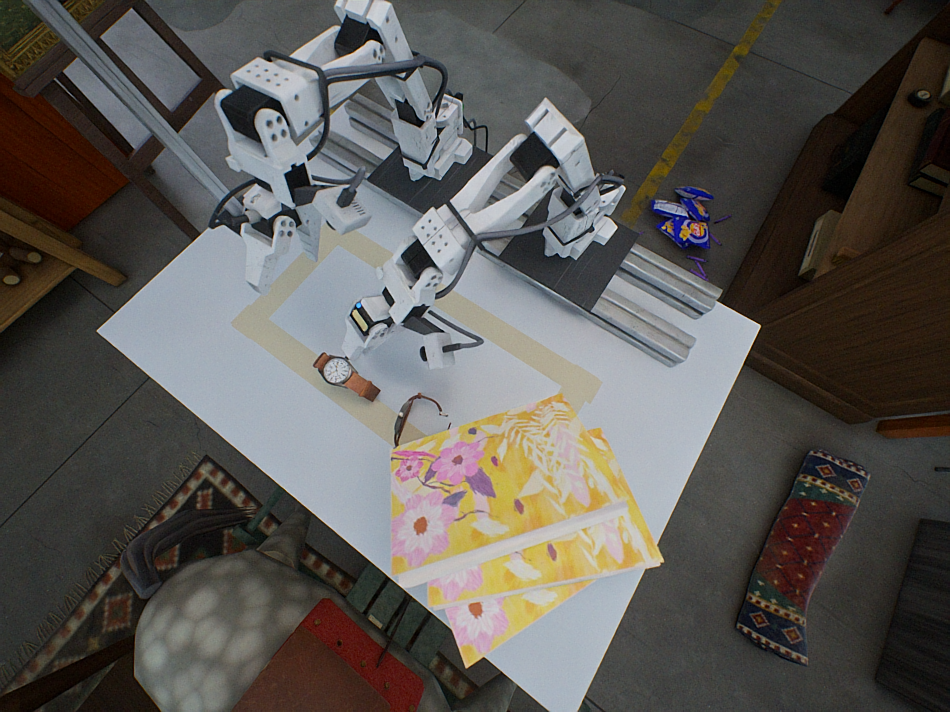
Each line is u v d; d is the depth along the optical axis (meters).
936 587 1.016
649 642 1.048
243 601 0.506
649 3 1.936
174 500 1.170
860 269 0.825
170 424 1.247
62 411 1.262
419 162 0.494
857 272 0.835
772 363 1.230
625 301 0.499
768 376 1.283
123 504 1.168
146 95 1.050
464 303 0.543
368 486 0.463
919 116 1.147
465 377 0.507
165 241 1.479
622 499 0.274
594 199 0.374
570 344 0.522
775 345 1.164
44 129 1.277
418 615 1.018
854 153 1.358
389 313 0.363
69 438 1.233
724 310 0.538
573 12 1.916
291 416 0.491
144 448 1.222
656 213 1.514
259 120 0.260
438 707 0.524
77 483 1.188
